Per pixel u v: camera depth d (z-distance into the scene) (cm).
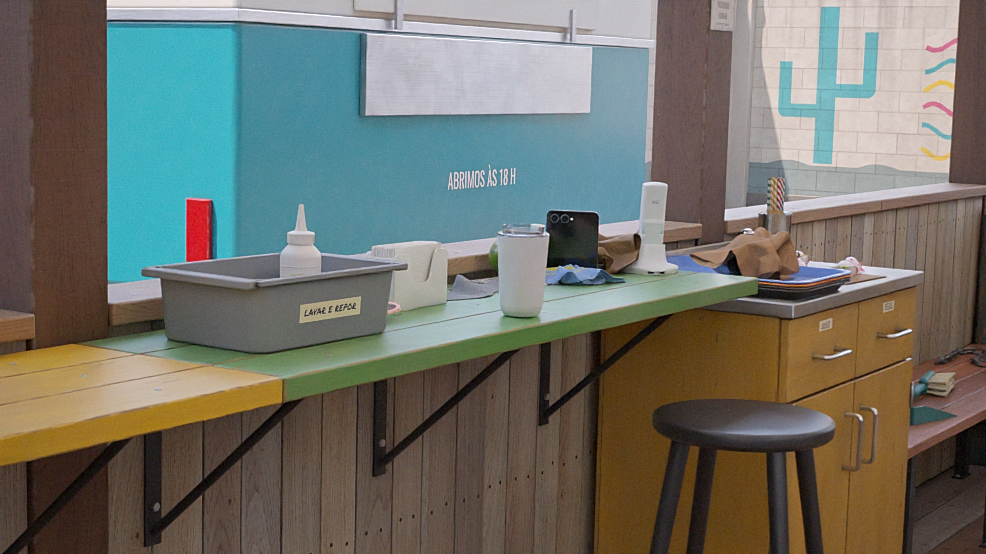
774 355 328.8
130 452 240.8
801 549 343.1
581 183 757.0
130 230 568.7
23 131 219.6
